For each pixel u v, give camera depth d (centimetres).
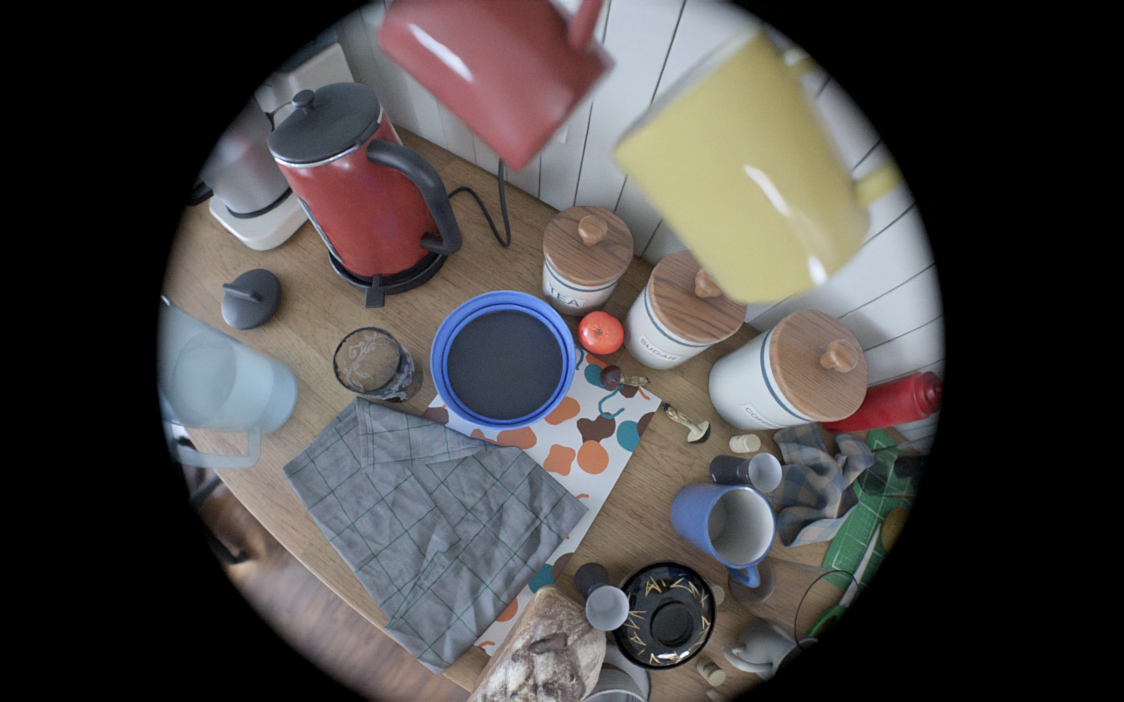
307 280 47.4
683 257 36.5
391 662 103.8
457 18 12.2
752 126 10.1
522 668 27.0
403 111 53.0
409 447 40.9
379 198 34.7
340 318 45.9
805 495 41.5
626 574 38.5
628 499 41.2
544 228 52.2
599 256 38.7
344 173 30.2
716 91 9.7
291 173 29.3
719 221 12.8
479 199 52.2
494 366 44.3
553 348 45.8
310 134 27.8
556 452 42.0
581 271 38.1
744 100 9.7
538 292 48.9
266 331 44.7
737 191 11.6
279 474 39.3
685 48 24.9
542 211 53.2
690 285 35.4
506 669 27.4
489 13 12.1
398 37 13.2
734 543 36.2
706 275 32.6
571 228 39.7
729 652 32.1
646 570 34.3
